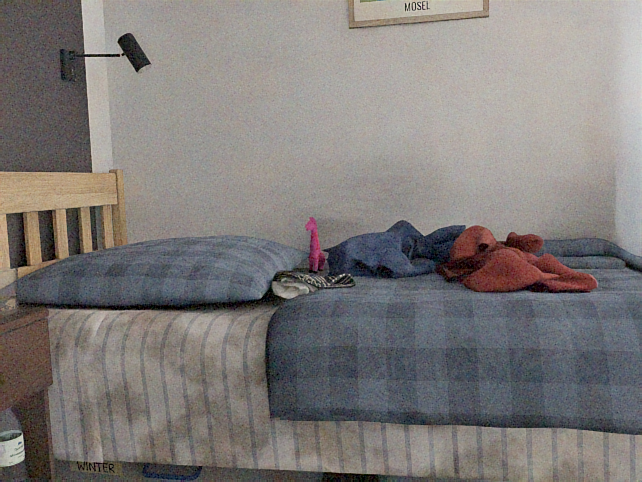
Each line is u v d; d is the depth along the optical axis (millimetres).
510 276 1351
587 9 1965
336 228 2212
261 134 2233
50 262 1892
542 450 1175
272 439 1292
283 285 1533
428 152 2117
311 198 2219
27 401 1355
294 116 2200
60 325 1401
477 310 1185
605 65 1972
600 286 1394
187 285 1447
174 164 2315
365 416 1147
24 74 1852
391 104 2126
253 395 1286
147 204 2355
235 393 1291
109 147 2345
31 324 1282
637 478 1145
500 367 1113
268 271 1595
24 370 1256
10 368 1214
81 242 2084
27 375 1265
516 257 1376
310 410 1165
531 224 2072
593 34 1969
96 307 1558
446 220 2129
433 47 2077
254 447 1302
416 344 1160
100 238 2271
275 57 2192
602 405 1062
